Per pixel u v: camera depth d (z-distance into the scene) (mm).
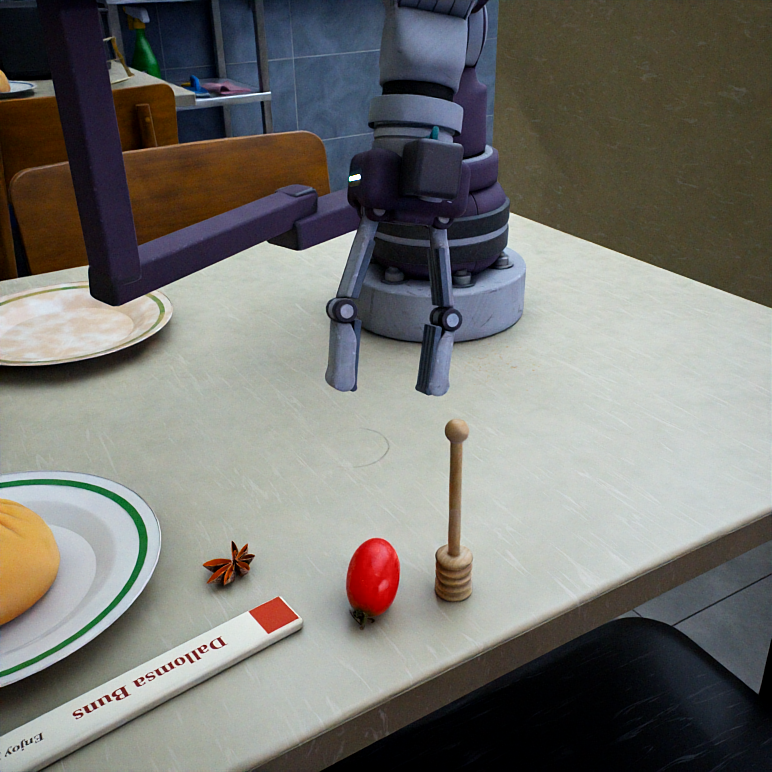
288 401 674
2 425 650
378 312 768
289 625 447
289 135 1284
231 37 3134
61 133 1636
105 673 430
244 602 472
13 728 403
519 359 732
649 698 763
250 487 570
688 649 819
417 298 744
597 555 502
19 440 630
